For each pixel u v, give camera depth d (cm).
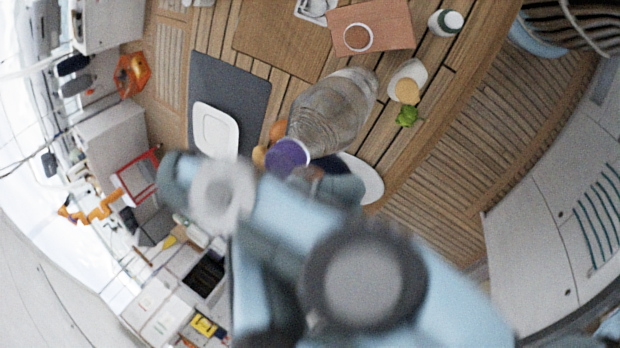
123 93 185.3
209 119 64.7
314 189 10.4
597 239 22.3
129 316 235.3
